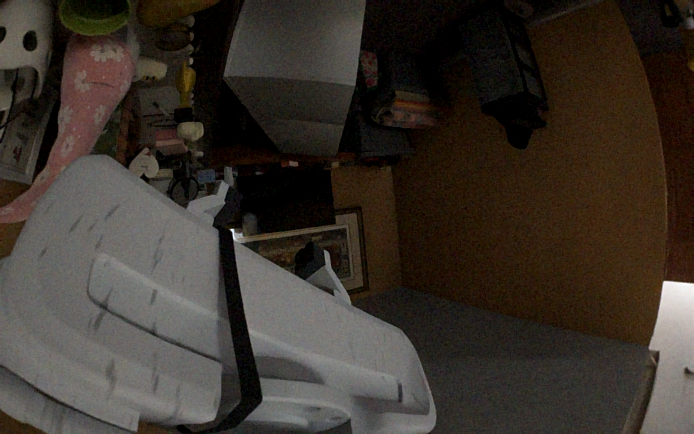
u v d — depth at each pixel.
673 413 0.552
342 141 2.653
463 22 1.372
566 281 1.366
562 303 1.389
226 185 0.145
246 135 1.897
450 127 2.117
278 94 0.769
